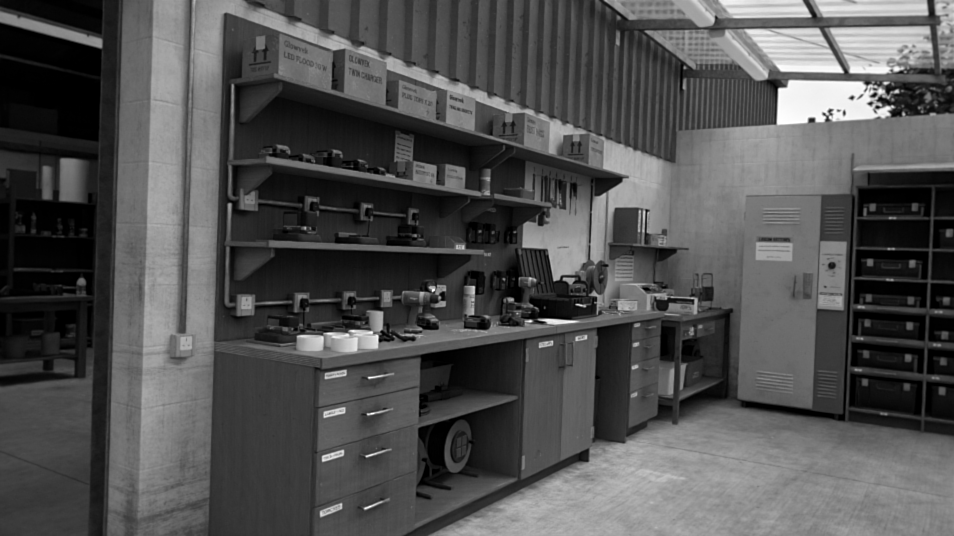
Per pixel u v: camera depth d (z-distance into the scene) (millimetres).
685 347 6920
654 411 5546
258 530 2757
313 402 2611
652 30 5889
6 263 8247
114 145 2860
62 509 3484
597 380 5069
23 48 12288
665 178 7259
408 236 3577
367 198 3603
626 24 5963
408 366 3025
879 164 6334
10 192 7956
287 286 3195
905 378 5889
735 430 5650
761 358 6437
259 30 3016
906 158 6278
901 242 6283
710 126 8370
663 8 7006
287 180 3172
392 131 3741
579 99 5507
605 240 6076
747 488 4201
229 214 2893
